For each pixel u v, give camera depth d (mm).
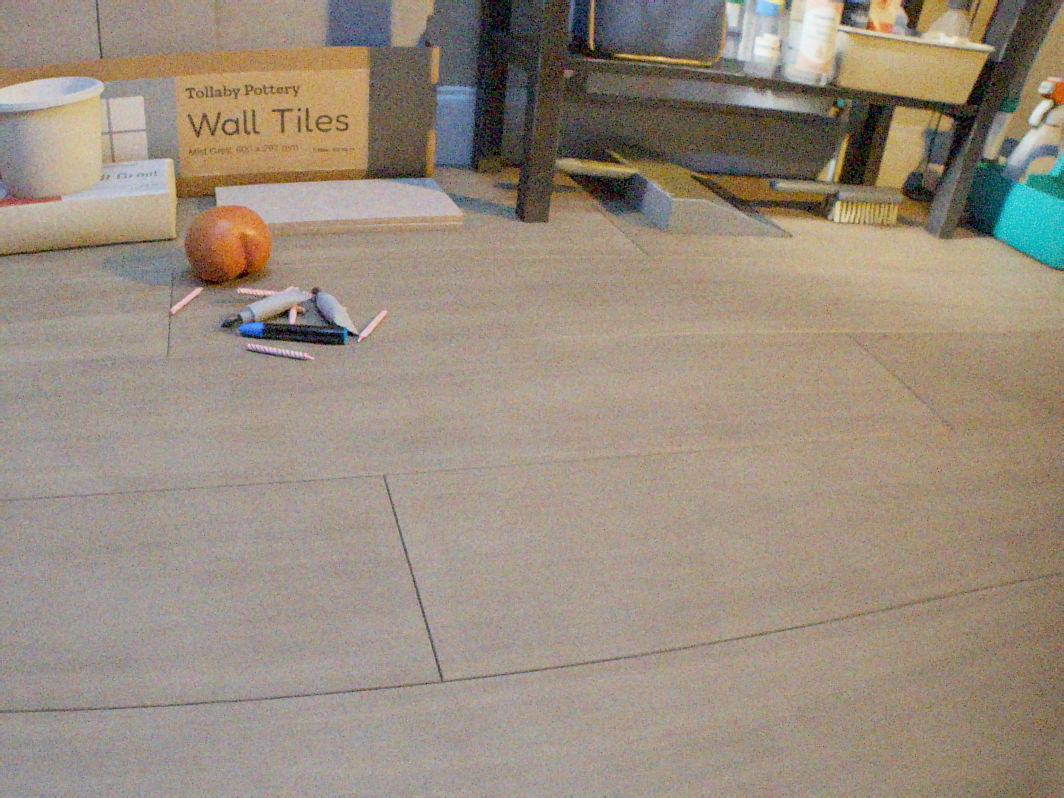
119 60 997
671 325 812
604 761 413
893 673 443
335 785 409
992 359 774
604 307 841
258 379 726
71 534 566
